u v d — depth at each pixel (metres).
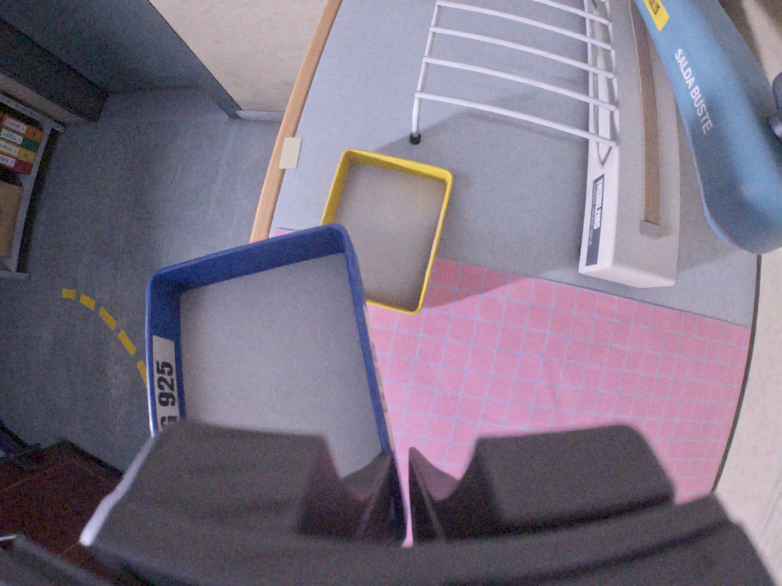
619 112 0.256
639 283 0.283
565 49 0.328
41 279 1.296
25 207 1.197
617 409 0.314
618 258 0.253
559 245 0.322
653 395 0.313
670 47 0.171
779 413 0.245
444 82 0.332
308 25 0.699
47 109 1.126
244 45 0.789
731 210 0.133
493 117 0.329
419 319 0.324
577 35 0.259
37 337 1.288
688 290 0.315
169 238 1.267
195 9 0.623
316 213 0.332
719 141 0.135
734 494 0.272
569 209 0.323
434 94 0.261
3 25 0.588
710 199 0.146
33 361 1.286
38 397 1.280
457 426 0.319
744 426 0.294
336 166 0.332
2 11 0.533
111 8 0.699
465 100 0.260
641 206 0.253
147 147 1.288
